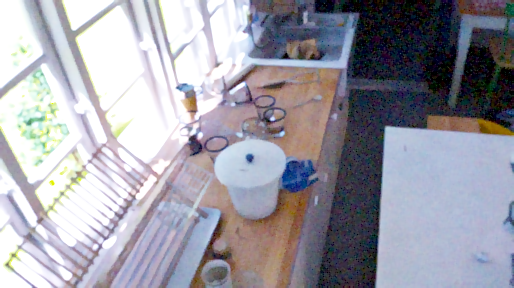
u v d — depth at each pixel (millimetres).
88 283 1117
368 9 4561
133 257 1228
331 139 1974
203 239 1253
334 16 2405
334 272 2084
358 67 3621
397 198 1432
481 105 3024
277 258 1178
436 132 1682
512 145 1575
